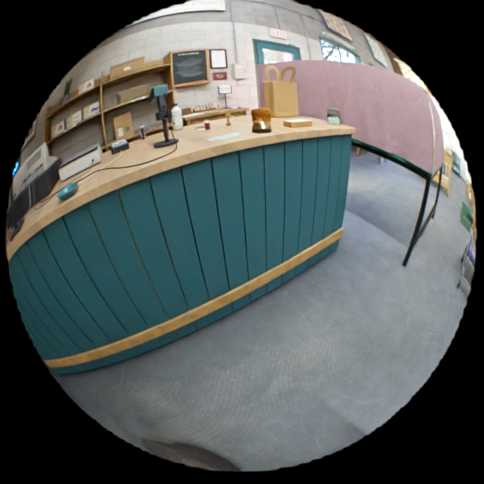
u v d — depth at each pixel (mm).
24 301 470
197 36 1874
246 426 707
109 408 670
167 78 1940
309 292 1368
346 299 1278
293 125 975
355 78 1125
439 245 1512
